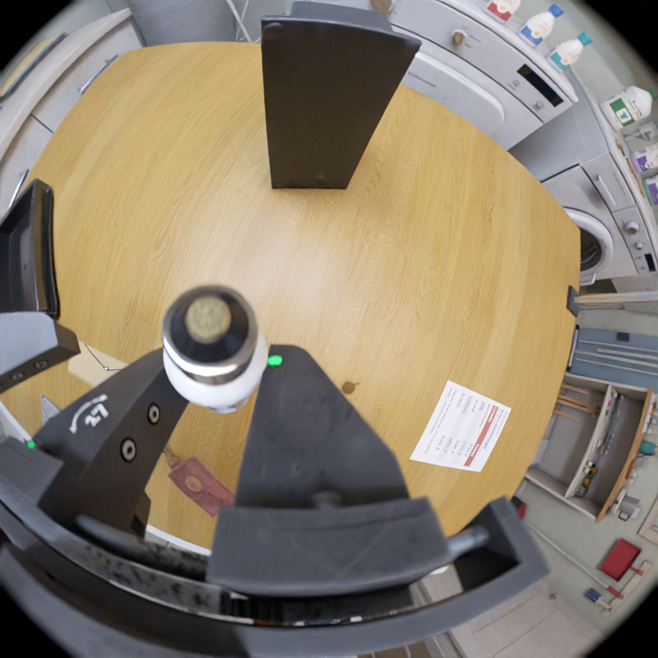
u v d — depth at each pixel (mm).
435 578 845
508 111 348
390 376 321
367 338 314
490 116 372
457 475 351
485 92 323
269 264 292
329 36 76
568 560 556
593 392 1041
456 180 330
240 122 274
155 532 275
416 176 318
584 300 347
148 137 249
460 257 333
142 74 224
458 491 355
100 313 255
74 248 239
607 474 667
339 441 51
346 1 197
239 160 279
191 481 273
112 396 56
